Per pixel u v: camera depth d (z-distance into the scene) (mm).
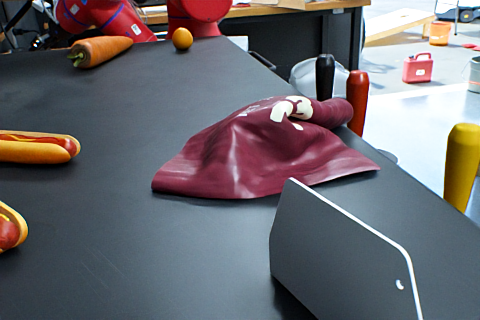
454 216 436
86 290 365
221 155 490
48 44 1406
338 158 527
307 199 298
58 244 422
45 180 539
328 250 292
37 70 1014
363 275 268
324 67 837
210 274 375
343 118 613
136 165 565
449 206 452
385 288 254
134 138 643
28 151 557
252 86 843
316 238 301
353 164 514
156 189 498
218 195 477
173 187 490
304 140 529
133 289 363
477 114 3554
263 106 522
